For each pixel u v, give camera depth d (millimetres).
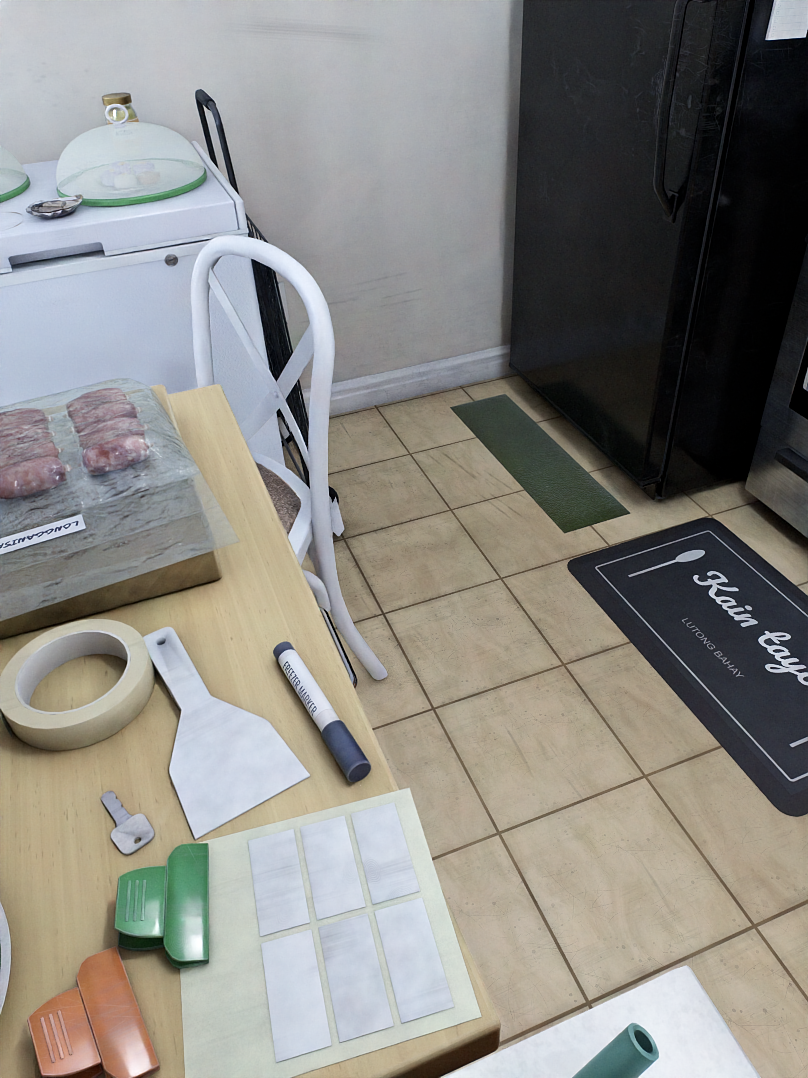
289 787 523
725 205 1688
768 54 1527
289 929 452
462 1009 416
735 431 2101
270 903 463
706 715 1627
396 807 509
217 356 1773
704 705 1643
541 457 2367
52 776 539
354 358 2558
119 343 1679
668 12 1564
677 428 2017
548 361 2385
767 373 2021
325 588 1513
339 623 1589
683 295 1783
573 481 2268
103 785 531
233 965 438
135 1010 418
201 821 505
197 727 557
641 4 1628
